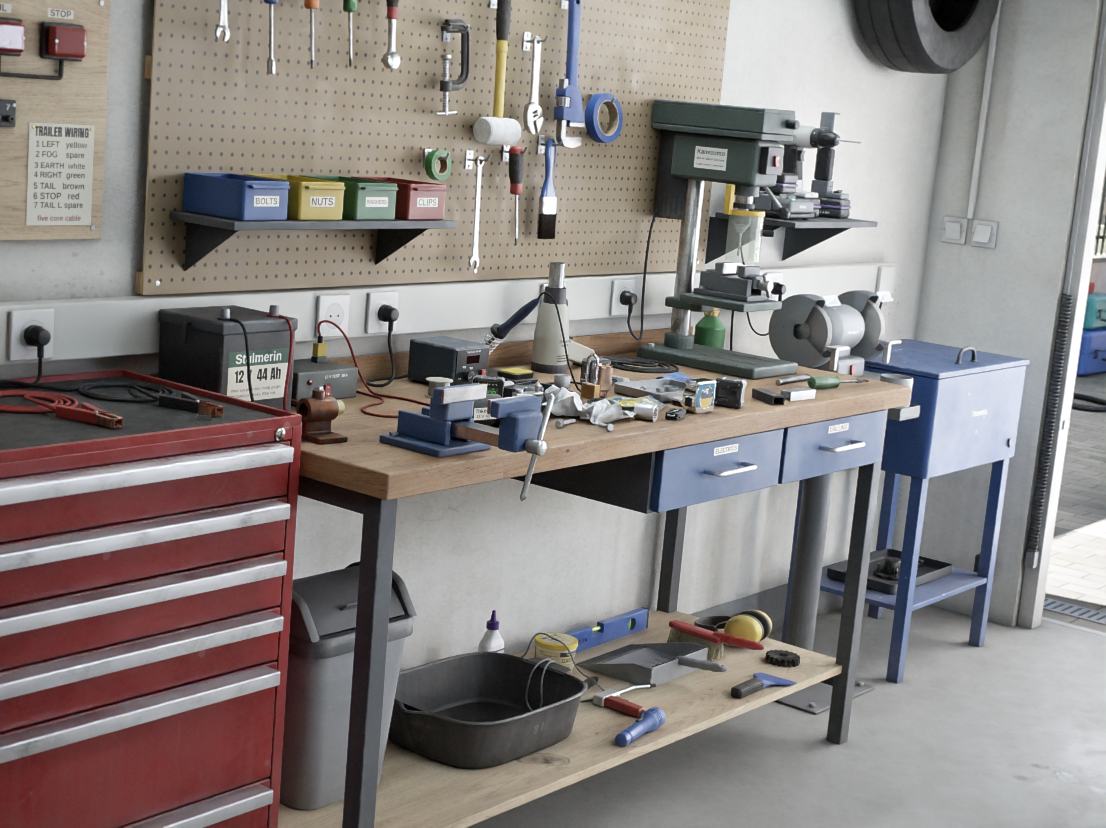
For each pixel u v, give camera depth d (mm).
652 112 4246
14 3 2839
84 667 2551
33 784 2559
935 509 5626
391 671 3272
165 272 3171
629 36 4120
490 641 3909
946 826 3890
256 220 3102
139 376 3092
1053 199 5292
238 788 2895
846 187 5098
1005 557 5492
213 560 2757
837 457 3998
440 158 3628
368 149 3517
